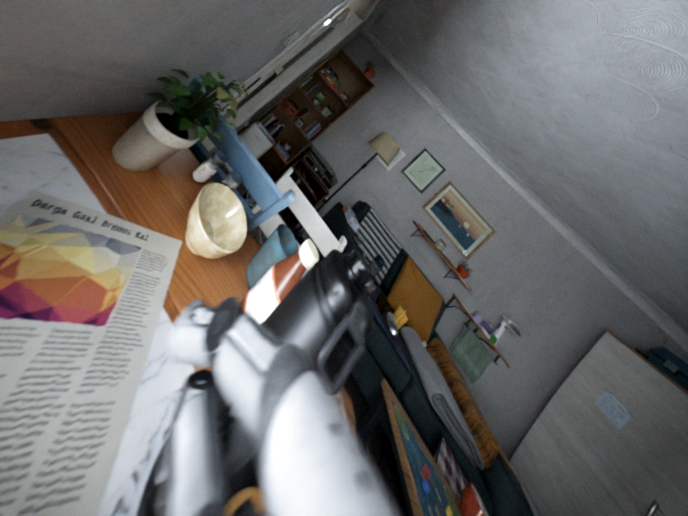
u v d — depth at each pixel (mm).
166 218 382
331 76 2358
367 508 61
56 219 280
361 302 221
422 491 994
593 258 2345
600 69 1125
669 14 877
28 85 311
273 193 504
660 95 1055
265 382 84
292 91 2401
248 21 546
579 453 1975
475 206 2416
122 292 282
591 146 1465
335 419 73
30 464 199
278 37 788
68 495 204
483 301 2305
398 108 2566
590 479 1907
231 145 527
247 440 129
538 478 2010
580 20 1043
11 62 276
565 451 2006
